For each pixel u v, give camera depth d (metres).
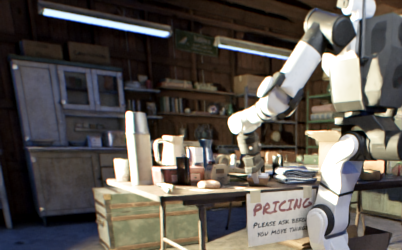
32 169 4.074
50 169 4.146
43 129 4.260
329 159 1.577
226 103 5.940
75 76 4.588
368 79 1.388
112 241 3.182
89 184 4.408
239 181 1.922
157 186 1.646
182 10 5.266
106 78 4.651
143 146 1.633
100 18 3.891
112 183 1.811
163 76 5.295
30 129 4.188
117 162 1.795
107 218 3.122
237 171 1.818
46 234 3.908
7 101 4.294
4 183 4.394
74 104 4.384
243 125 1.507
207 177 1.704
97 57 4.446
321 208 1.673
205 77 5.655
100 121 4.848
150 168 1.677
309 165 3.199
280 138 6.211
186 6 5.002
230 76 5.884
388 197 4.934
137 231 3.287
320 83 6.348
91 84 4.445
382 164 2.298
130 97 4.997
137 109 4.963
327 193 1.665
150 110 5.052
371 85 1.385
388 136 1.437
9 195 4.445
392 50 1.323
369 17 1.343
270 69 6.288
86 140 4.797
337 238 1.743
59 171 4.201
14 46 4.268
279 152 3.989
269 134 6.123
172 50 5.295
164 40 5.207
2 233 3.917
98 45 4.752
